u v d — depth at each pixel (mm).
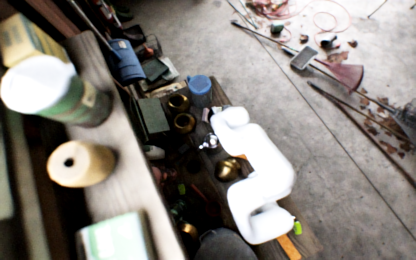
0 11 551
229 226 798
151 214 340
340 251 1418
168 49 2102
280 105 1813
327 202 1527
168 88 1836
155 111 813
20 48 333
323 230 1468
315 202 1532
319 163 1625
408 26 2005
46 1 1028
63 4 1182
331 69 1789
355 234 1447
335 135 1692
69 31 1139
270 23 2129
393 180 1548
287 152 1671
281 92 1855
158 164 899
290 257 739
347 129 1702
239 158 885
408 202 1492
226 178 764
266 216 569
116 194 354
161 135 833
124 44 1491
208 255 614
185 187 859
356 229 1456
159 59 1899
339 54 1945
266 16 2142
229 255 608
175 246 321
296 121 1754
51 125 407
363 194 1529
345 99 1792
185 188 857
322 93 1826
